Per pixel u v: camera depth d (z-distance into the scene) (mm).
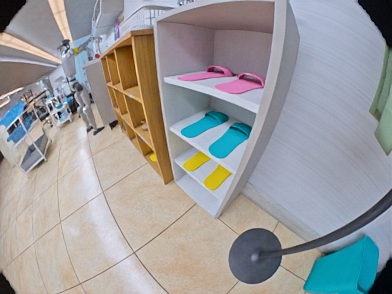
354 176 207
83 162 1025
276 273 407
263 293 332
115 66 688
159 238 622
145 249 566
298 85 298
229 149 407
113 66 677
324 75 201
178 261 529
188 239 624
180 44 328
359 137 164
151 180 915
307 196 441
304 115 333
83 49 736
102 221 652
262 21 159
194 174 586
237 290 382
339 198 284
